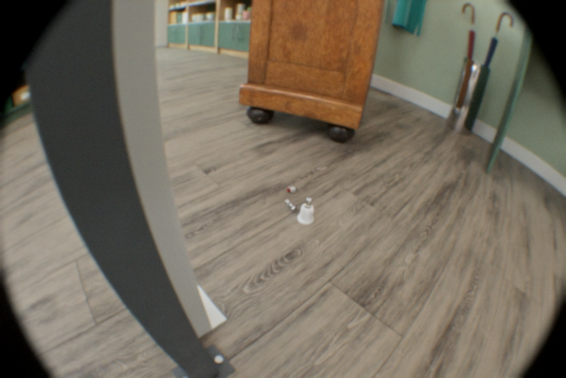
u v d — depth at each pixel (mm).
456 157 1054
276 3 743
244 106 1227
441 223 672
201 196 674
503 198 827
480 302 457
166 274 158
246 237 580
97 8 57
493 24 986
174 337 200
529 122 1091
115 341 341
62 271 418
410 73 1635
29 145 859
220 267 509
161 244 237
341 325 429
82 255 466
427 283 507
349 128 945
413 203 734
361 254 567
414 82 1646
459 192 815
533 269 526
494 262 555
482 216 716
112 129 91
